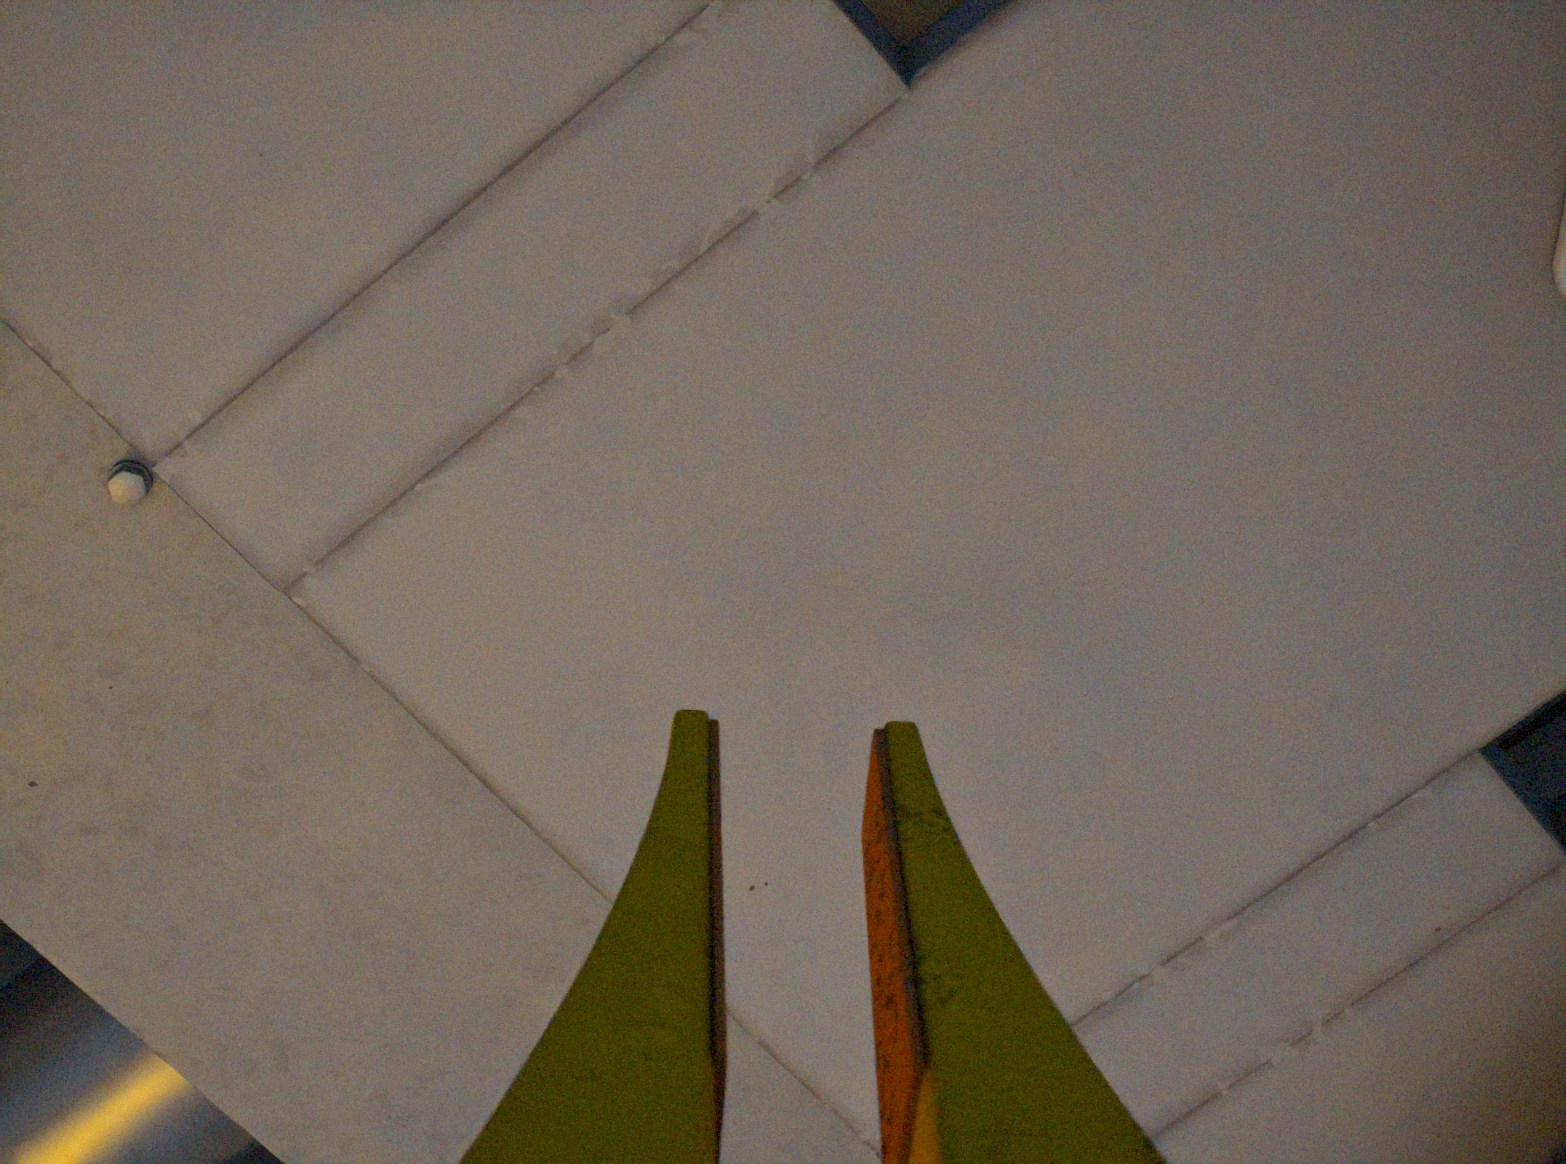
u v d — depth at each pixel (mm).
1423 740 691
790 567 667
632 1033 278
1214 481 659
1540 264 637
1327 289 639
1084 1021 725
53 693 868
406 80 614
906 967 294
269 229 628
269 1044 927
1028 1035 283
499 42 610
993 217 630
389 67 612
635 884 301
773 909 708
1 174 621
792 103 618
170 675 866
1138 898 709
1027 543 665
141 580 852
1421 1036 730
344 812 889
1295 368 647
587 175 624
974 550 666
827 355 644
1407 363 647
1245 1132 742
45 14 605
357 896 902
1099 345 644
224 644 862
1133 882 707
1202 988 722
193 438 650
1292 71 616
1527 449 657
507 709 682
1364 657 680
